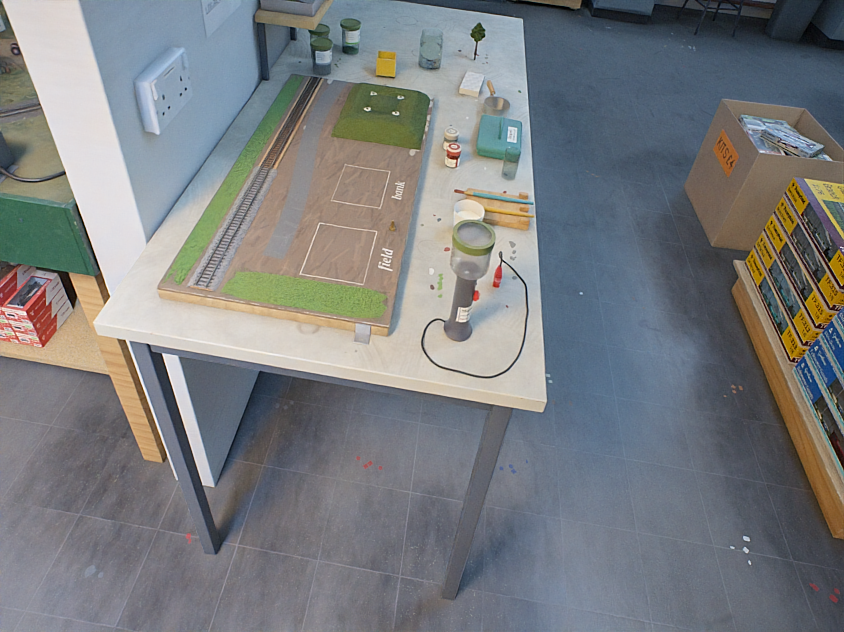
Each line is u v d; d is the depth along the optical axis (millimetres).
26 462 1587
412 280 1016
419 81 1585
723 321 2224
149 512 1519
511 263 1071
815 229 1869
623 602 1458
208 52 1189
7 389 1745
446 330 929
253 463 1644
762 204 2406
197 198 1131
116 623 1331
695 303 2284
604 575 1502
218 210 1069
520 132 1372
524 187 1255
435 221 1142
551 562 1515
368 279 972
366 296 943
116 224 1020
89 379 1795
